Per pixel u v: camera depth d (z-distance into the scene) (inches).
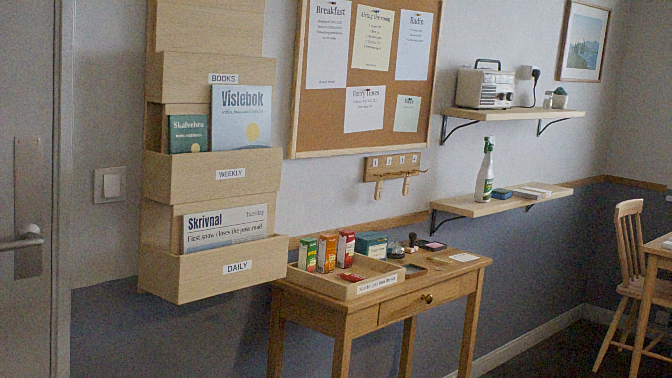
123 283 73.41
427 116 108.68
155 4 69.14
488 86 112.10
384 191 104.81
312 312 84.46
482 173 115.75
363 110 96.66
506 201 119.72
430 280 91.92
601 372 146.59
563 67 141.74
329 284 82.19
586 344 160.71
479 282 103.88
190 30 72.47
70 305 68.88
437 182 115.34
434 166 113.75
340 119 93.51
